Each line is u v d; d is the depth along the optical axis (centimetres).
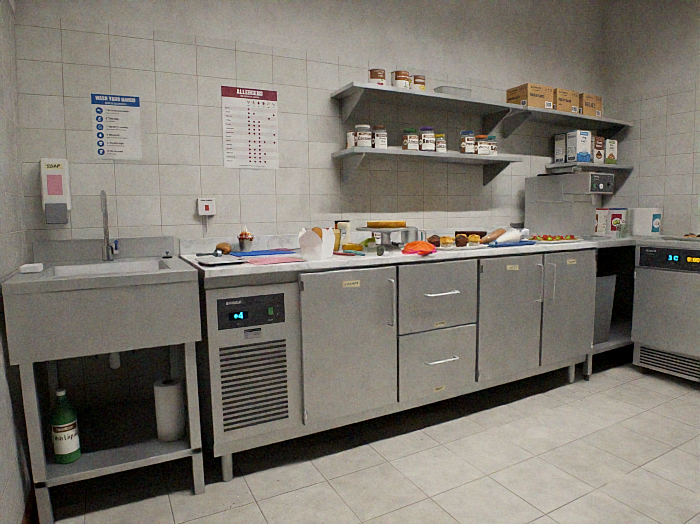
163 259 208.2
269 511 167.4
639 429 222.4
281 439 192.5
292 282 187.2
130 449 174.1
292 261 188.1
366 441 219.5
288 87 249.9
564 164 333.2
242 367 179.6
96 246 210.9
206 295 171.4
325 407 196.3
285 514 165.7
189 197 230.8
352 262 195.8
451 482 184.0
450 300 223.6
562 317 264.5
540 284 253.1
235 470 195.2
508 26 320.6
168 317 164.9
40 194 200.4
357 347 201.2
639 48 346.9
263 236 248.5
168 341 165.6
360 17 266.3
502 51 319.7
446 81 299.0
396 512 166.0
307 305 188.4
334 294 193.8
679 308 268.5
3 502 126.5
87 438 182.4
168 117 222.9
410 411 251.9
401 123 285.5
